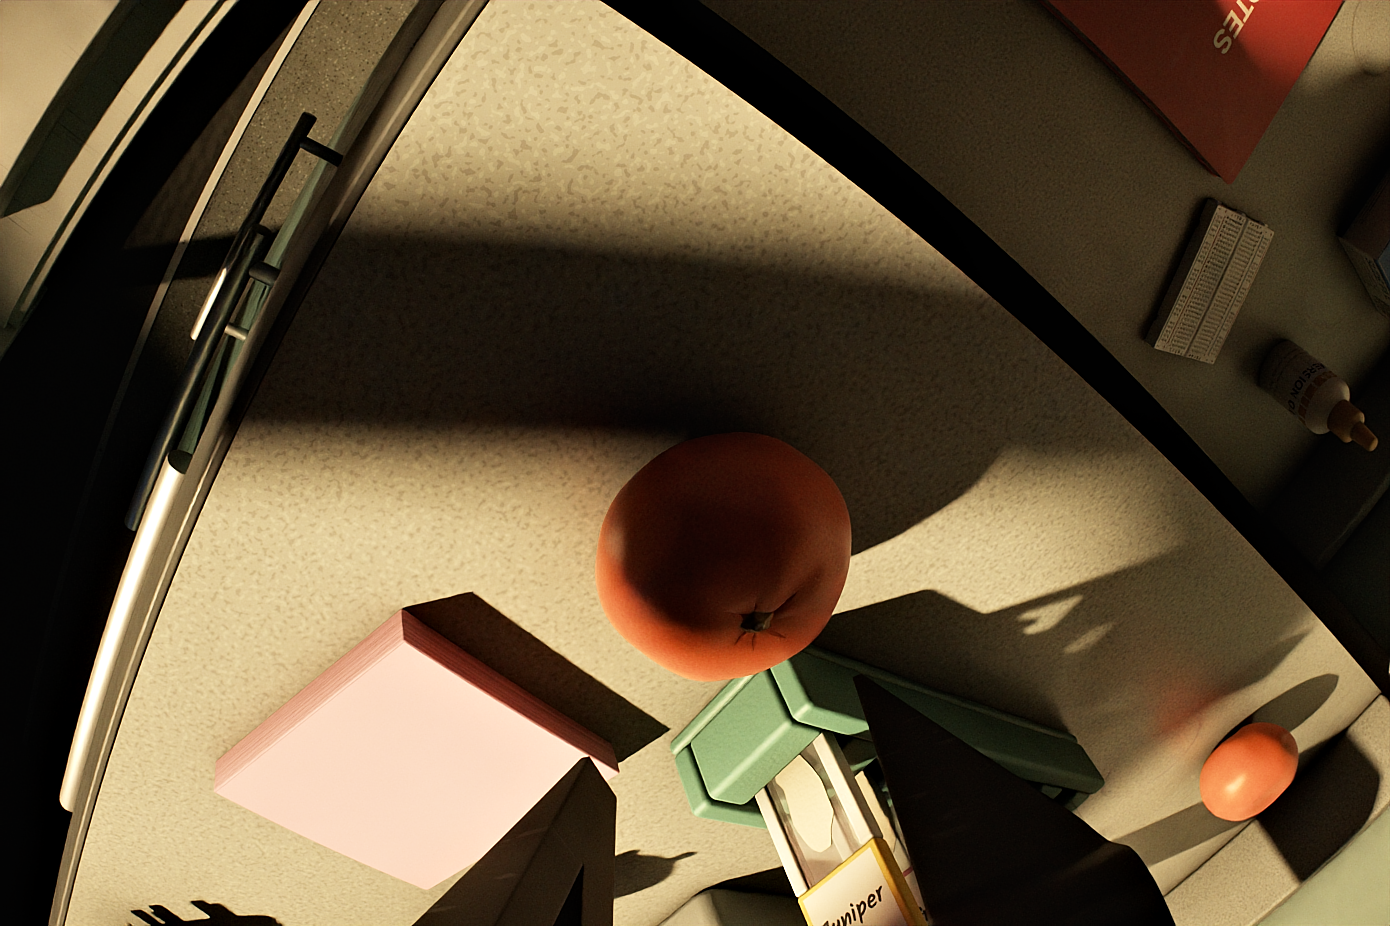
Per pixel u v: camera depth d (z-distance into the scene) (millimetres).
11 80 574
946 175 356
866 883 198
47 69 584
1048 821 86
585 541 202
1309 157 403
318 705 195
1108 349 436
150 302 970
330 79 902
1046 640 278
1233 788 358
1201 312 430
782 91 529
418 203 149
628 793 260
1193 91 348
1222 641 324
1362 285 473
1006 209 373
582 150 152
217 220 948
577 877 129
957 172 356
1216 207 394
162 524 254
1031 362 209
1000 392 212
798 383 194
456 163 147
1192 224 406
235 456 165
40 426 999
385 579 192
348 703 196
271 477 170
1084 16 315
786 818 231
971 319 197
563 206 157
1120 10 317
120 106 710
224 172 919
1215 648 325
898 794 103
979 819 92
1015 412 217
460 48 136
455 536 191
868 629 247
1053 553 253
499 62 139
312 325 155
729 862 301
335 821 219
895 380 201
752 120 158
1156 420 694
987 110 343
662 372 183
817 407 199
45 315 925
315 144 598
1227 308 435
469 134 145
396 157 143
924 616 251
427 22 577
